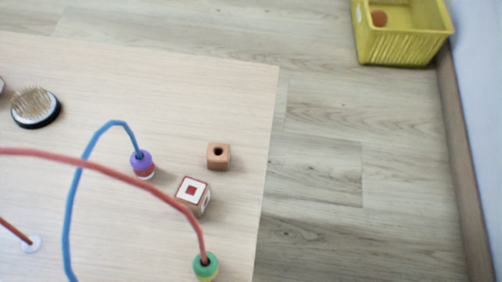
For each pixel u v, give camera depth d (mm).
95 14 1365
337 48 1308
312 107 1173
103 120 546
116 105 561
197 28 1341
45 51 613
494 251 850
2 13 1356
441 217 996
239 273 440
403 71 1260
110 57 610
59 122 543
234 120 552
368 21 1171
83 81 583
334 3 1430
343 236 963
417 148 1105
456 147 1056
